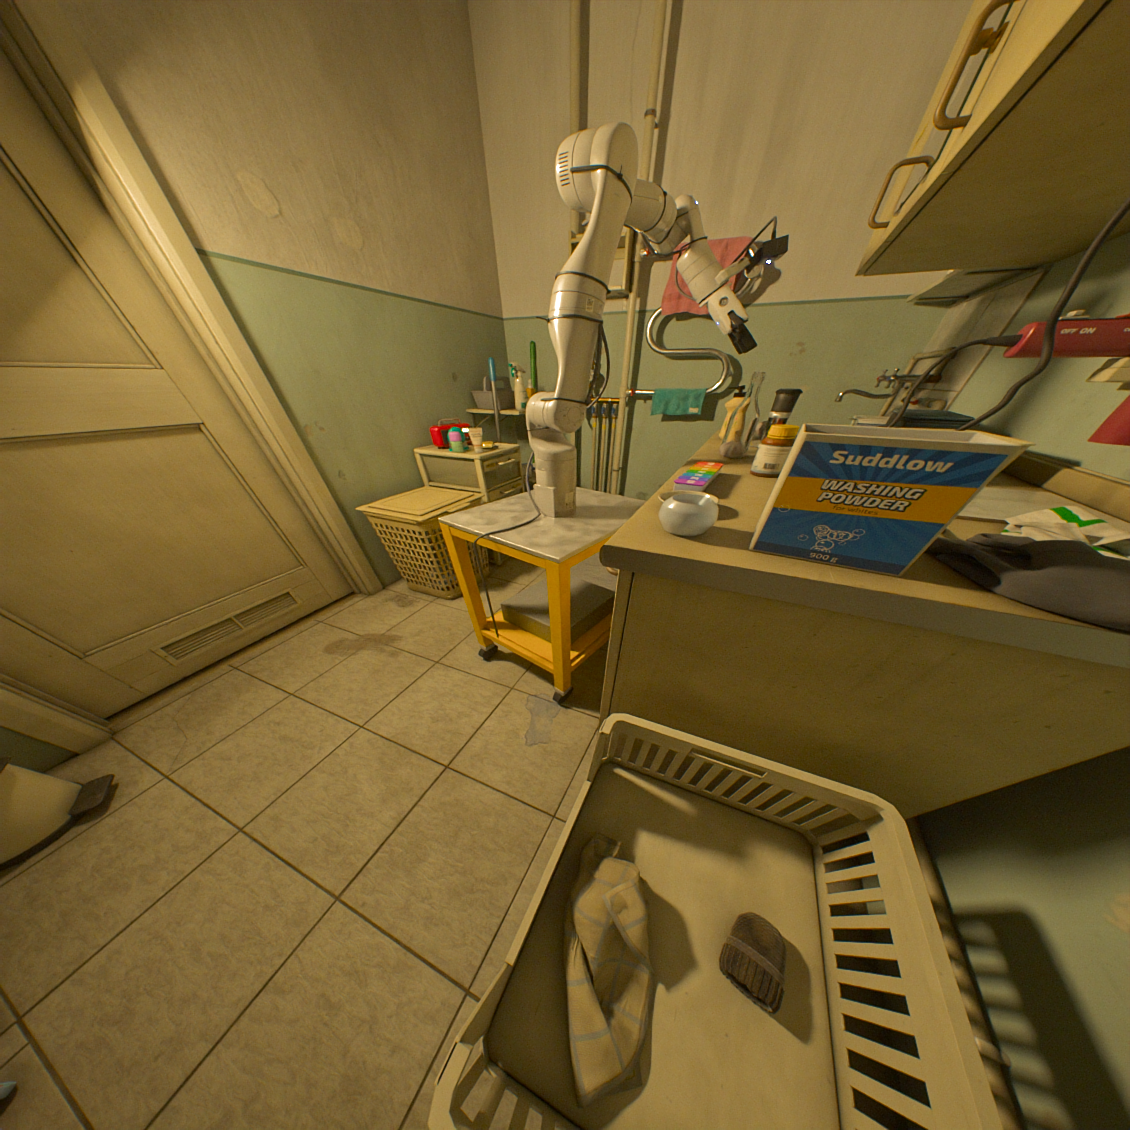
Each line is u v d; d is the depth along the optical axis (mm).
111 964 586
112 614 950
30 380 730
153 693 1084
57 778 785
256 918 637
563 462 740
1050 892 405
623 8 1060
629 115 1190
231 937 615
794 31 983
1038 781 456
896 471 269
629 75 1136
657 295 1476
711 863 528
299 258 990
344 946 606
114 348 816
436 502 1329
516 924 632
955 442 244
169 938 614
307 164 942
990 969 435
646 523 434
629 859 532
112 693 990
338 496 1306
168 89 720
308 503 1248
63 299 740
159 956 595
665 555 358
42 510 800
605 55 1128
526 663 1208
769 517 334
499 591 1612
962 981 437
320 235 1015
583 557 717
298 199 948
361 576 1497
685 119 1152
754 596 364
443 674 1161
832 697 419
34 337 725
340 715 1019
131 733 964
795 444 315
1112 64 288
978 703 348
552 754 917
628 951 435
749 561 346
